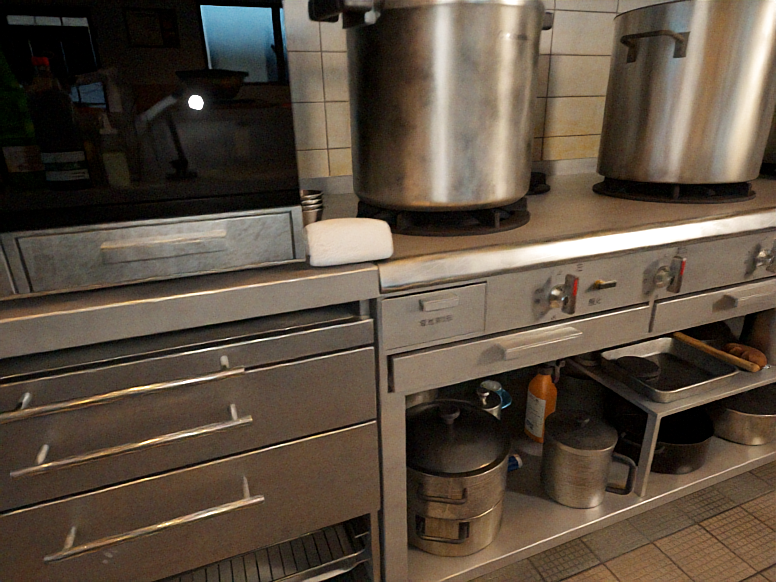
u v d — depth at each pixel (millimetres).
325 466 682
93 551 550
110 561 610
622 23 918
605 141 1003
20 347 475
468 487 859
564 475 1008
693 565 1092
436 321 668
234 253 543
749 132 860
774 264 859
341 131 1106
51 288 489
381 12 639
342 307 671
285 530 695
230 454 629
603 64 1296
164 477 599
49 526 566
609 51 1289
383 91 676
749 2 780
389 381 701
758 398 1204
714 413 1225
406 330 655
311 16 670
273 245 556
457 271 634
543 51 1220
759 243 870
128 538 560
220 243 513
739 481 1330
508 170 712
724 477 1124
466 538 904
